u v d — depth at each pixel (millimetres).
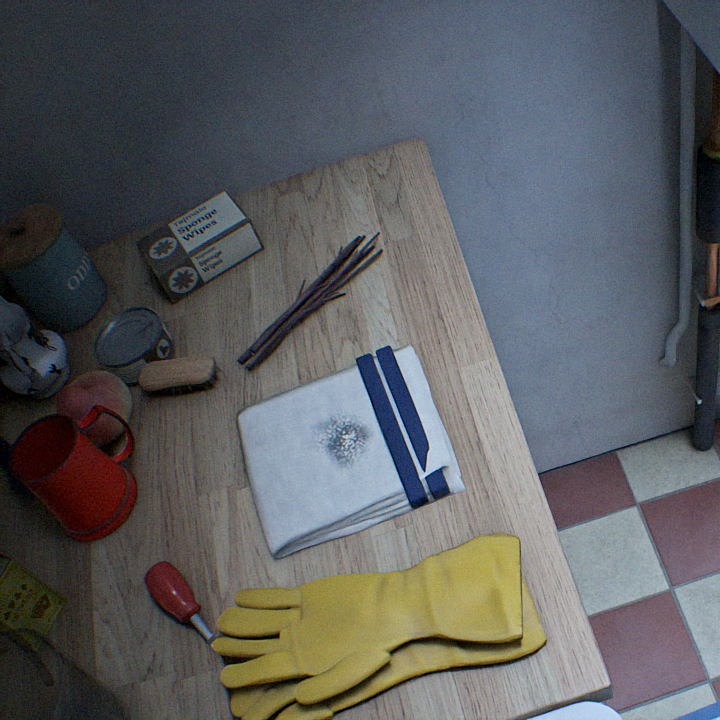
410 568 760
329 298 958
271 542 805
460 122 1116
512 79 1086
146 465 867
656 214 1382
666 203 1368
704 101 1216
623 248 1424
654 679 1673
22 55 809
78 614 786
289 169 1082
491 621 727
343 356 924
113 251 1036
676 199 1368
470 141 1148
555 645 758
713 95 1147
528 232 1326
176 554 814
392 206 1038
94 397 828
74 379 932
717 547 1803
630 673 1681
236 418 883
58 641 772
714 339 1589
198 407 901
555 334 1547
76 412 821
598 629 1727
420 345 925
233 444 874
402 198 1044
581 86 1130
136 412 902
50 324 951
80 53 838
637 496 1867
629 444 1930
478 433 867
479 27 1005
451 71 1046
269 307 966
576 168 1250
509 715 729
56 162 934
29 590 742
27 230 876
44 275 890
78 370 938
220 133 998
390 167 1076
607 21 1055
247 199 1064
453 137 1133
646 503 1859
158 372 889
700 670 1678
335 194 1056
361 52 979
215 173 1042
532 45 1052
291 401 883
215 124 985
